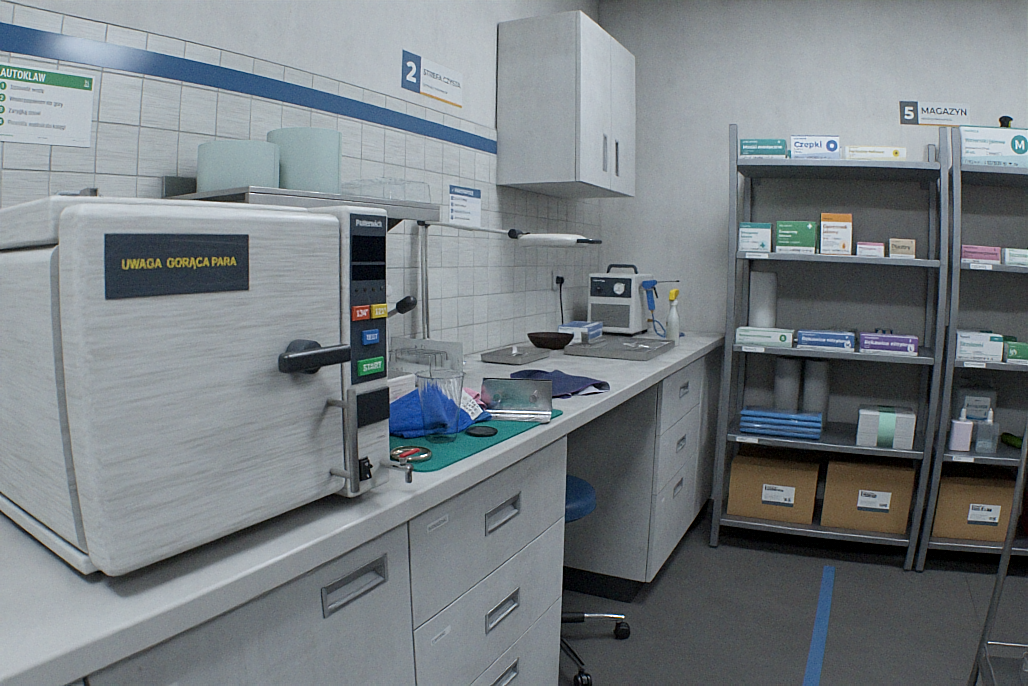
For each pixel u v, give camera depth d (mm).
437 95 2088
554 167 2334
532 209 2721
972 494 2342
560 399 1623
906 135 2660
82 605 547
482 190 2366
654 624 2196
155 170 1219
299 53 1547
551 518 1472
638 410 2277
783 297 3010
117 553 556
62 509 584
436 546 1065
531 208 2713
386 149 1879
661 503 2340
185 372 632
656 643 2070
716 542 2818
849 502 2598
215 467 670
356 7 1708
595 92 2381
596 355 2319
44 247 563
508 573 1302
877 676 1741
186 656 625
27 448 617
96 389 539
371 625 919
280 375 752
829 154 2481
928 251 2662
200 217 636
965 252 2262
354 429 809
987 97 2453
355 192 1778
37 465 606
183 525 631
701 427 2862
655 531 2303
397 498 931
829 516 2642
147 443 592
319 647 819
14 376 616
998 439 2492
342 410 866
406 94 1949
